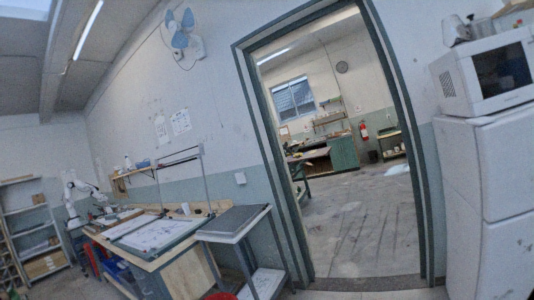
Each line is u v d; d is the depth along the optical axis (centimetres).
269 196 143.7
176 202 201.1
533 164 31.8
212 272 115.5
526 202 32.9
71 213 225.6
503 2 51.6
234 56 142.6
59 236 254.9
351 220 224.1
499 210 38.2
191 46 153.6
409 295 94.0
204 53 153.9
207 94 161.1
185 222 147.5
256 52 382.5
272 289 121.1
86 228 185.1
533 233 30.5
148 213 215.8
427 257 96.3
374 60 411.5
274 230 137.3
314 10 118.5
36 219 228.3
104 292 168.5
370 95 426.7
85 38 179.7
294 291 135.8
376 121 426.9
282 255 136.7
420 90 90.0
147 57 201.2
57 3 116.7
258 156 144.0
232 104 149.8
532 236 30.6
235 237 102.4
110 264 201.0
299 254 143.5
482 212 45.3
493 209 39.3
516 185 35.2
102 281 193.6
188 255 116.9
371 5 94.6
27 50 139.6
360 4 105.5
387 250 147.8
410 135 101.2
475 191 49.0
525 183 33.4
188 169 184.6
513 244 34.6
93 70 248.1
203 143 169.8
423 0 81.1
